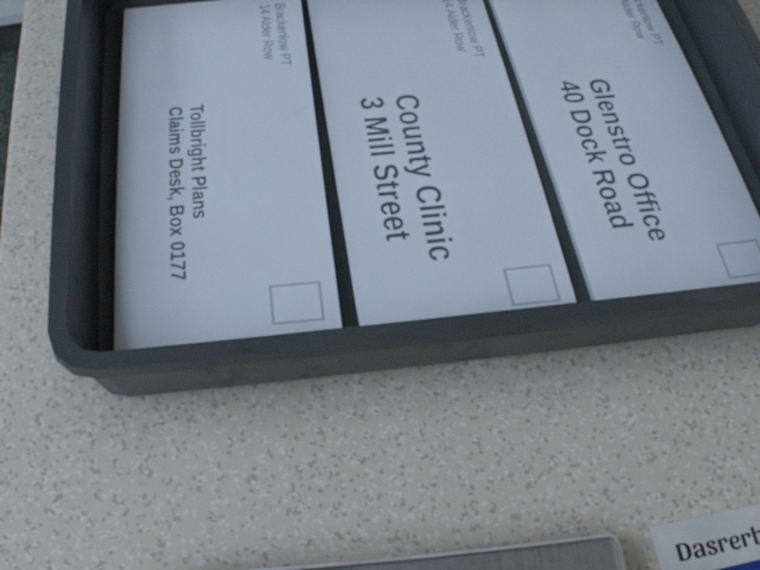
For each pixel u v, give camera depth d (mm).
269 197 558
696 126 602
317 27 643
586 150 588
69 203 505
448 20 650
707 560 461
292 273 531
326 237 544
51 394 503
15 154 590
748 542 466
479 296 533
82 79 565
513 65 630
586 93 614
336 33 640
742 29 592
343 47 633
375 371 515
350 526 469
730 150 599
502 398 508
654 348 526
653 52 637
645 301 480
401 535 467
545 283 538
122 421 496
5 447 486
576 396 510
